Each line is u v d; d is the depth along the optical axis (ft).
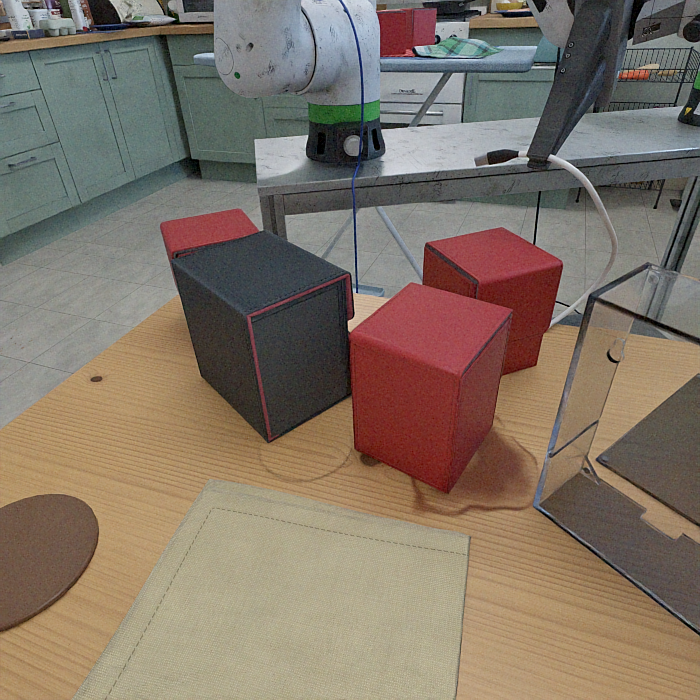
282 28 2.352
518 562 0.995
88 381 1.524
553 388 1.419
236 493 1.151
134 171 10.027
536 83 8.147
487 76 8.314
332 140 3.003
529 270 1.270
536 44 7.842
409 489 1.150
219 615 0.925
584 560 0.993
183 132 11.141
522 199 9.407
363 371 1.088
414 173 2.832
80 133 8.774
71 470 1.234
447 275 1.358
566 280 7.036
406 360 0.998
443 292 1.180
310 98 2.966
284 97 9.712
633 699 0.798
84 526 1.081
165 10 11.527
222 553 1.028
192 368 1.559
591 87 1.387
